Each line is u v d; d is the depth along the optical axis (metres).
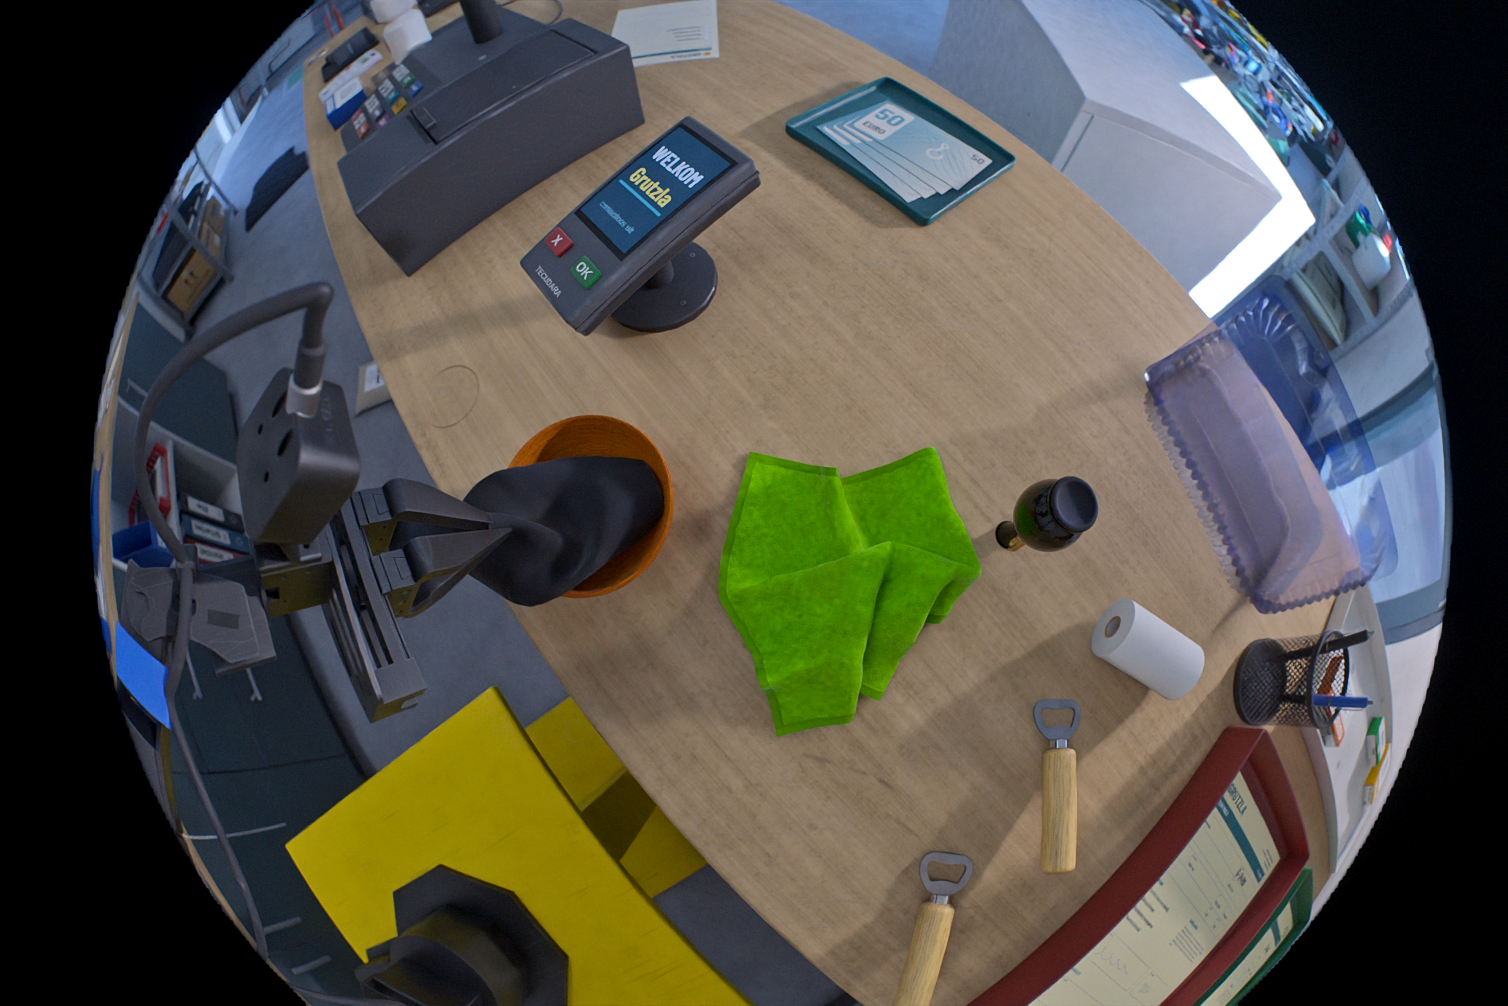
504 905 0.377
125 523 0.730
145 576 0.097
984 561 0.368
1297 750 0.321
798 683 0.334
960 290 0.425
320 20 2.604
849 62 0.514
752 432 0.390
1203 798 0.289
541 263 0.335
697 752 0.335
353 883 0.373
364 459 1.379
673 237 0.329
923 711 0.342
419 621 1.266
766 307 0.417
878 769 0.333
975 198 0.455
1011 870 0.312
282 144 1.936
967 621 0.358
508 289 0.423
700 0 0.562
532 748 0.428
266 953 0.065
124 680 0.066
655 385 0.399
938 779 0.330
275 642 1.054
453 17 0.605
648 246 0.322
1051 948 0.279
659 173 0.324
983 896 0.307
